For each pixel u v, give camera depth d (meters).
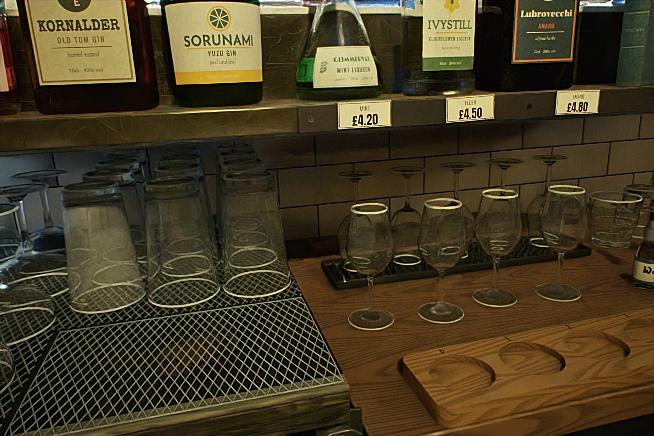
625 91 0.539
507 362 0.531
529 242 0.910
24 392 0.420
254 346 0.478
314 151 0.972
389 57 0.627
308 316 0.530
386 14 0.613
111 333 0.514
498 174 1.088
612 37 0.701
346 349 0.591
